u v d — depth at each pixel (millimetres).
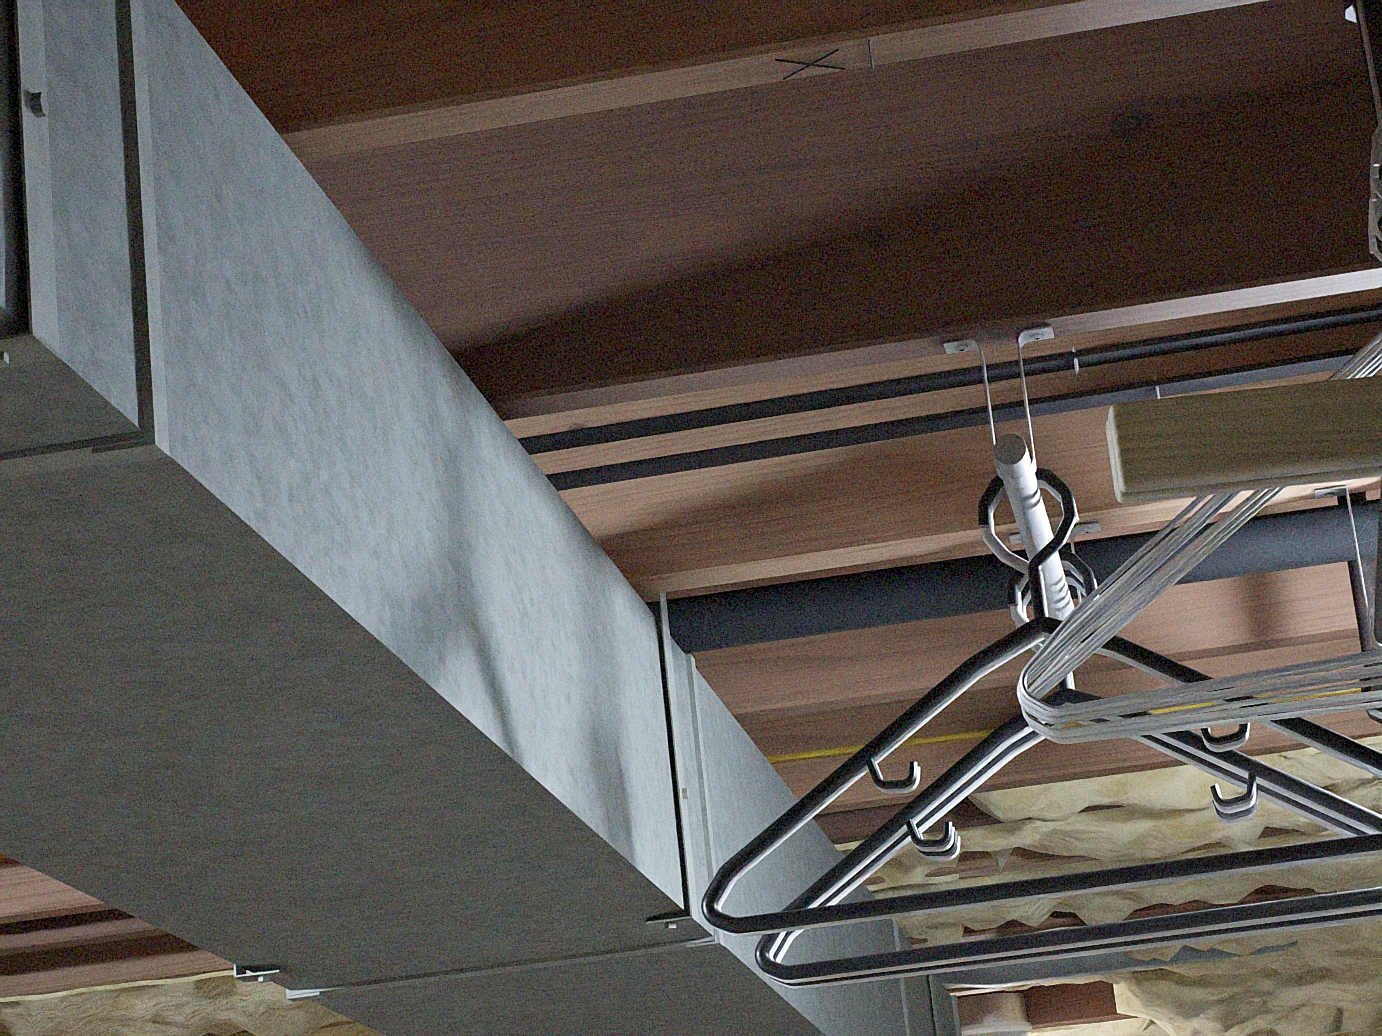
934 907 1870
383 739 1728
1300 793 2026
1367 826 2034
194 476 1298
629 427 2316
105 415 1221
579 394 1919
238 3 1554
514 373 1920
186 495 1318
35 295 1128
